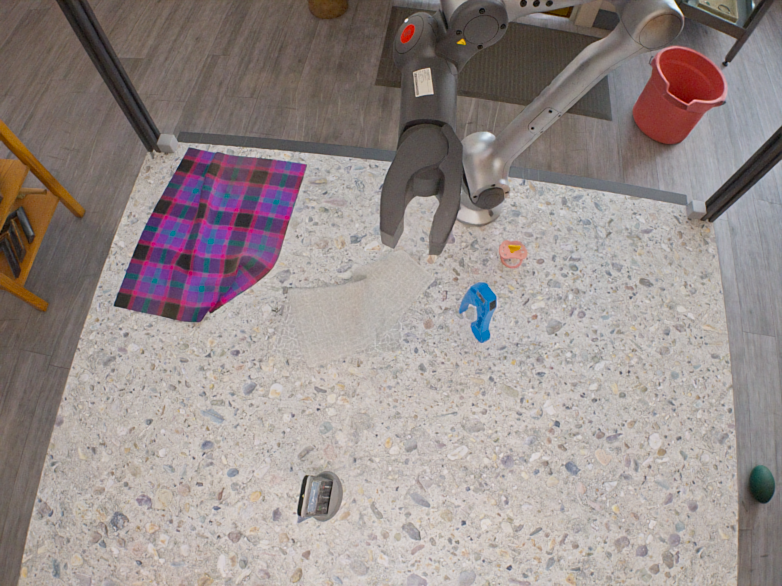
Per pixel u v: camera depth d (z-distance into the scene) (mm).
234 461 743
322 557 696
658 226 906
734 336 1708
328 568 690
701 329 832
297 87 2085
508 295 849
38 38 2236
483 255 876
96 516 704
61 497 712
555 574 689
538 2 494
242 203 905
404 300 841
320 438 758
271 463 743
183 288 836
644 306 846
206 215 878
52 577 666
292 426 764
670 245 892
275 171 931
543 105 670
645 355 814
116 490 720
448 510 723
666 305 848
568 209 914
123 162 1937
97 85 2098
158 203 904
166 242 871
